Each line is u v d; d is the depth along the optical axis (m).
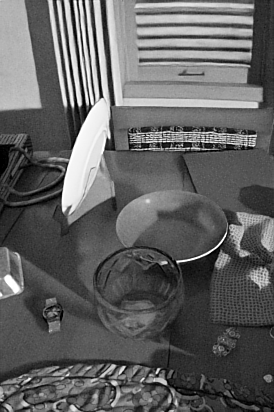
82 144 0.588
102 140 0.720
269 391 0.416
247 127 0.951
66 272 0.624
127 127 0.999
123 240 0.615
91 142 0.619
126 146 1.019
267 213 0.713
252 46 1.482
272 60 1.431
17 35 1.569
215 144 0.978
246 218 0.701
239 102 1.598
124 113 0.984
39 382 0.443
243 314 0.521
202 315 0.531
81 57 1.457
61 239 0.699
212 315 0.525
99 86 1.561
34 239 0.703
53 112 1.811
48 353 0.487
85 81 1.530
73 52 1.458
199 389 0.426
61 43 1.477
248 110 0.933
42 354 0.486
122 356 0.480
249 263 0.607
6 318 0.542
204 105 1.643
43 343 0.502
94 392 0.430
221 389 0.421
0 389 0.431
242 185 0.803
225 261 0.616
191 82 1.618
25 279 0.613
